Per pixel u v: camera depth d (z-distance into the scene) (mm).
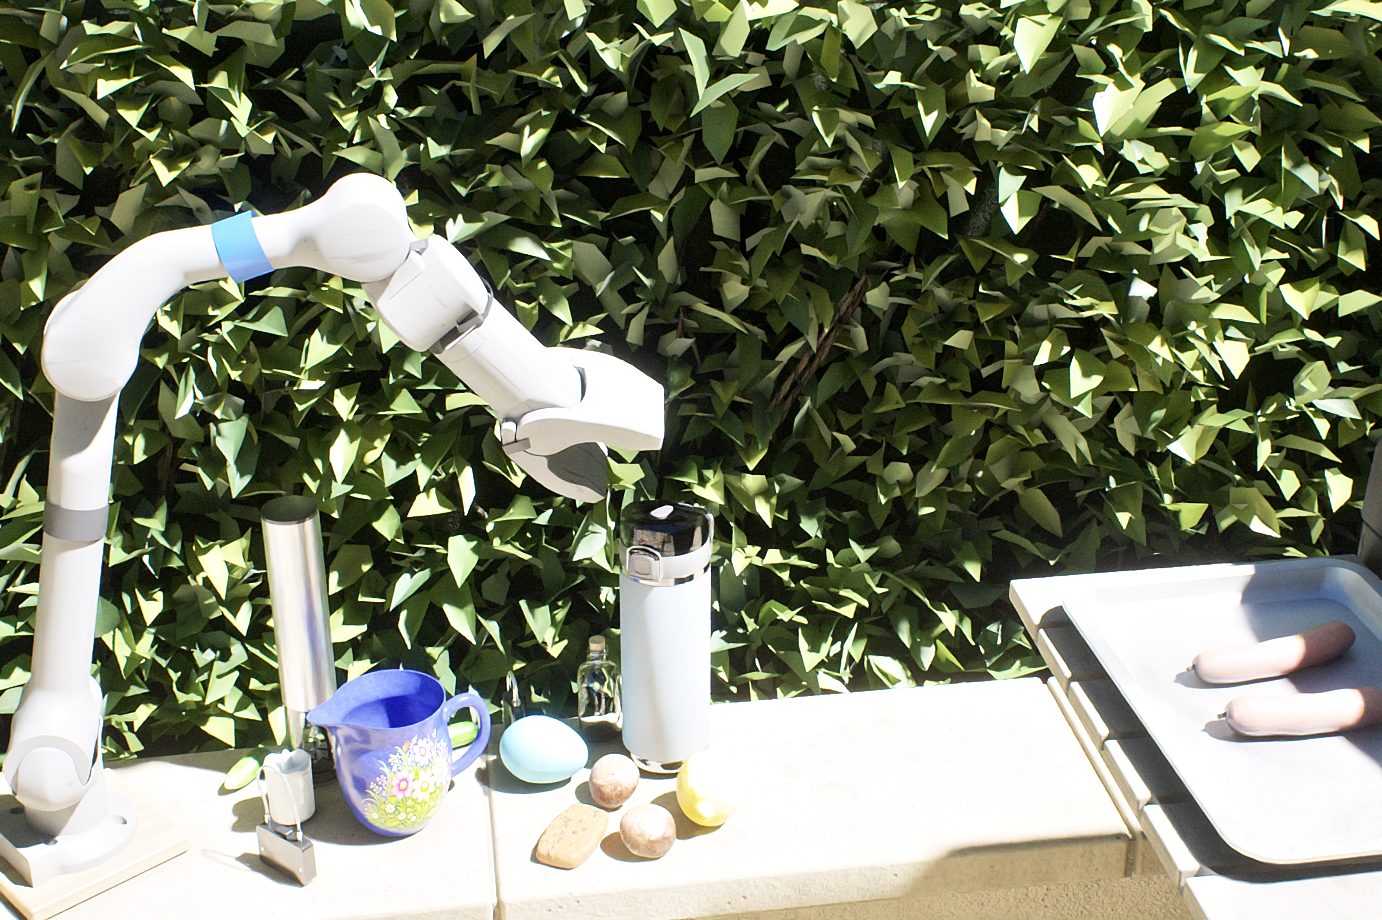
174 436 1962
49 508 1547
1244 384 2212
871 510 2083
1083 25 1893
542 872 1669
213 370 1842
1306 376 2037
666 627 1712
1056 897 1766
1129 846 1721
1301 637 1334
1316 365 2020
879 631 2217
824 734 1849
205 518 2096
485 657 2072
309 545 1678
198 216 1822
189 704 1977
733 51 1775
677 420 2067
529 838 1711
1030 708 1887
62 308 1488
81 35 1731
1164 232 1884
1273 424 2078
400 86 1926
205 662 1964
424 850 1699
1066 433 2033
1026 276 1961
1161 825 1195
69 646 1594
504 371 1564
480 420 2037
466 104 1942
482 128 1848
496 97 1806
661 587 1694
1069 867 1714
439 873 1671
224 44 1907
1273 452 2214
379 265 1487
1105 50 1857
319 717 1663
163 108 1755
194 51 1900
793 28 1759
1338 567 1431
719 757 1712
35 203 1772
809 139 1911
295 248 1483
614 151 1937
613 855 1689
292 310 1928
